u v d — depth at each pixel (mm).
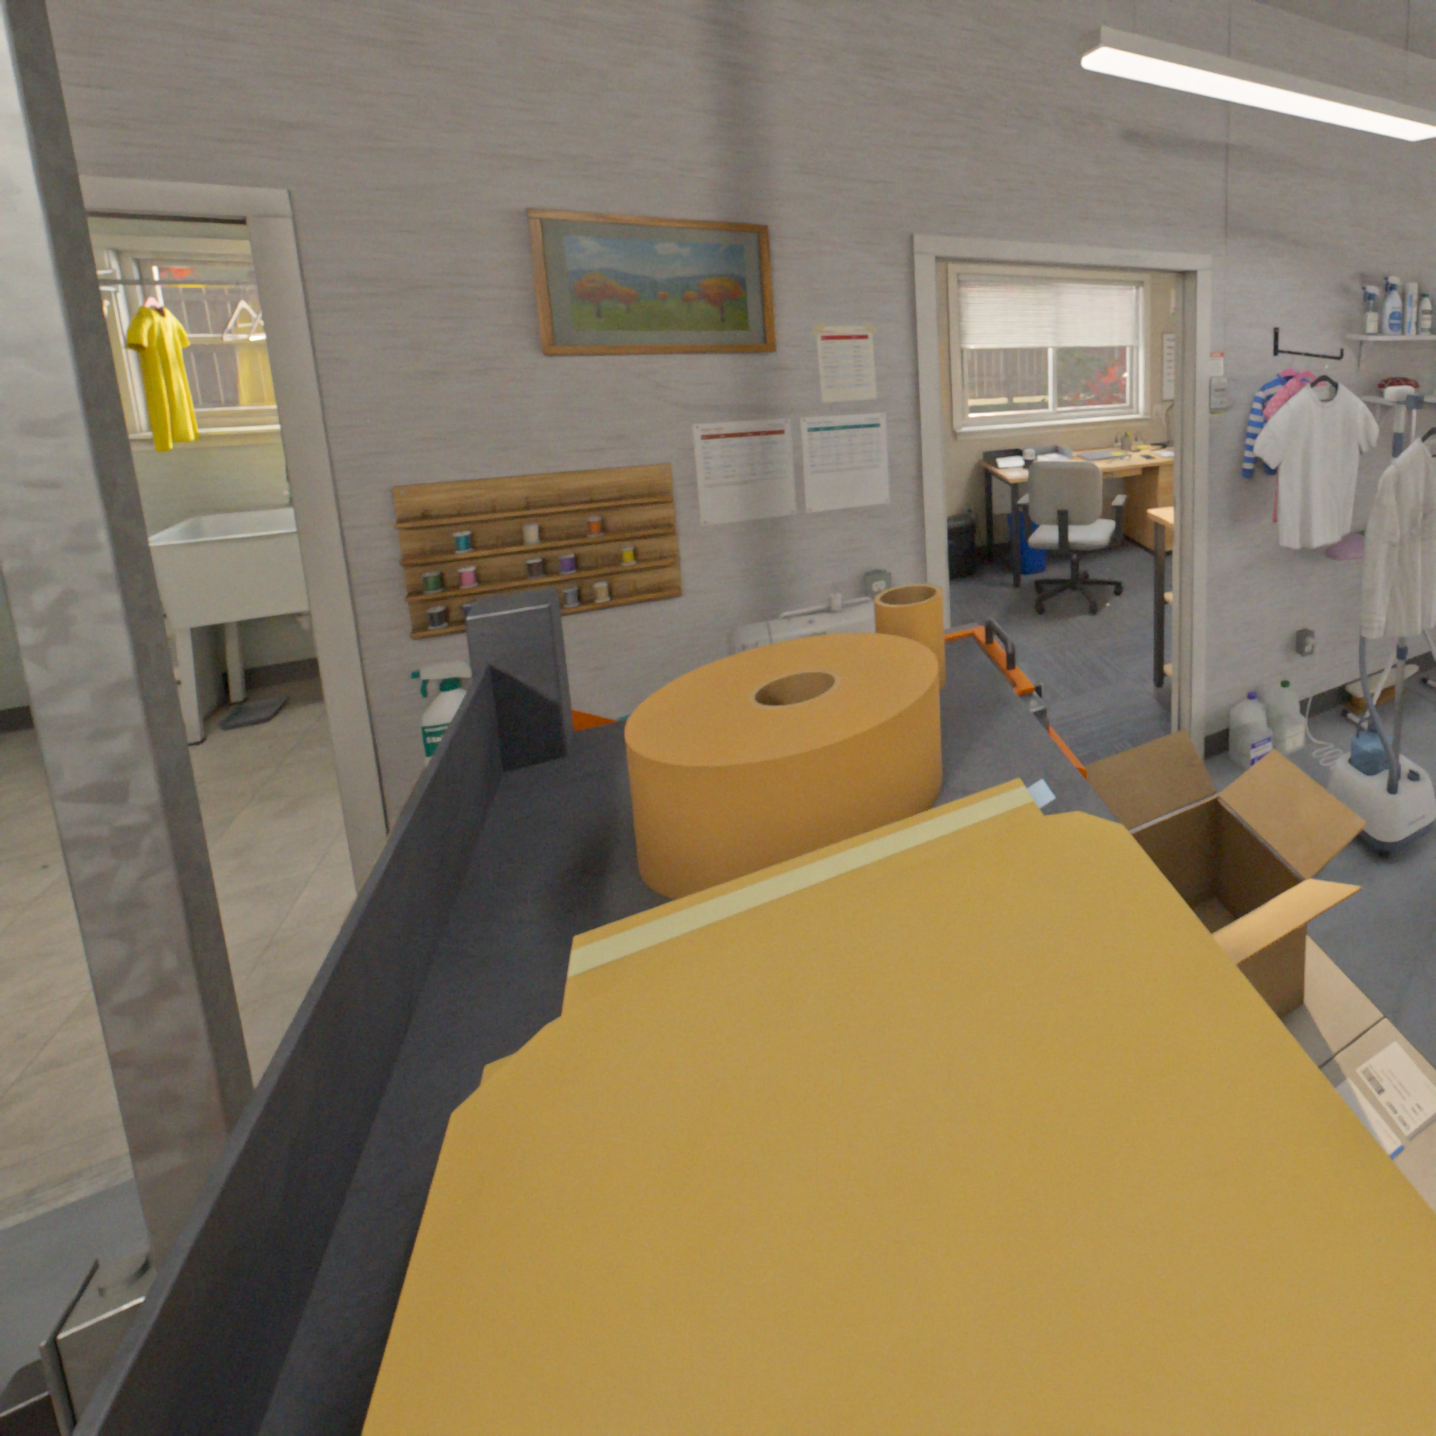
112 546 588
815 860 344
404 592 1742
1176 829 1254
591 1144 193
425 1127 267
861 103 2161
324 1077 239
